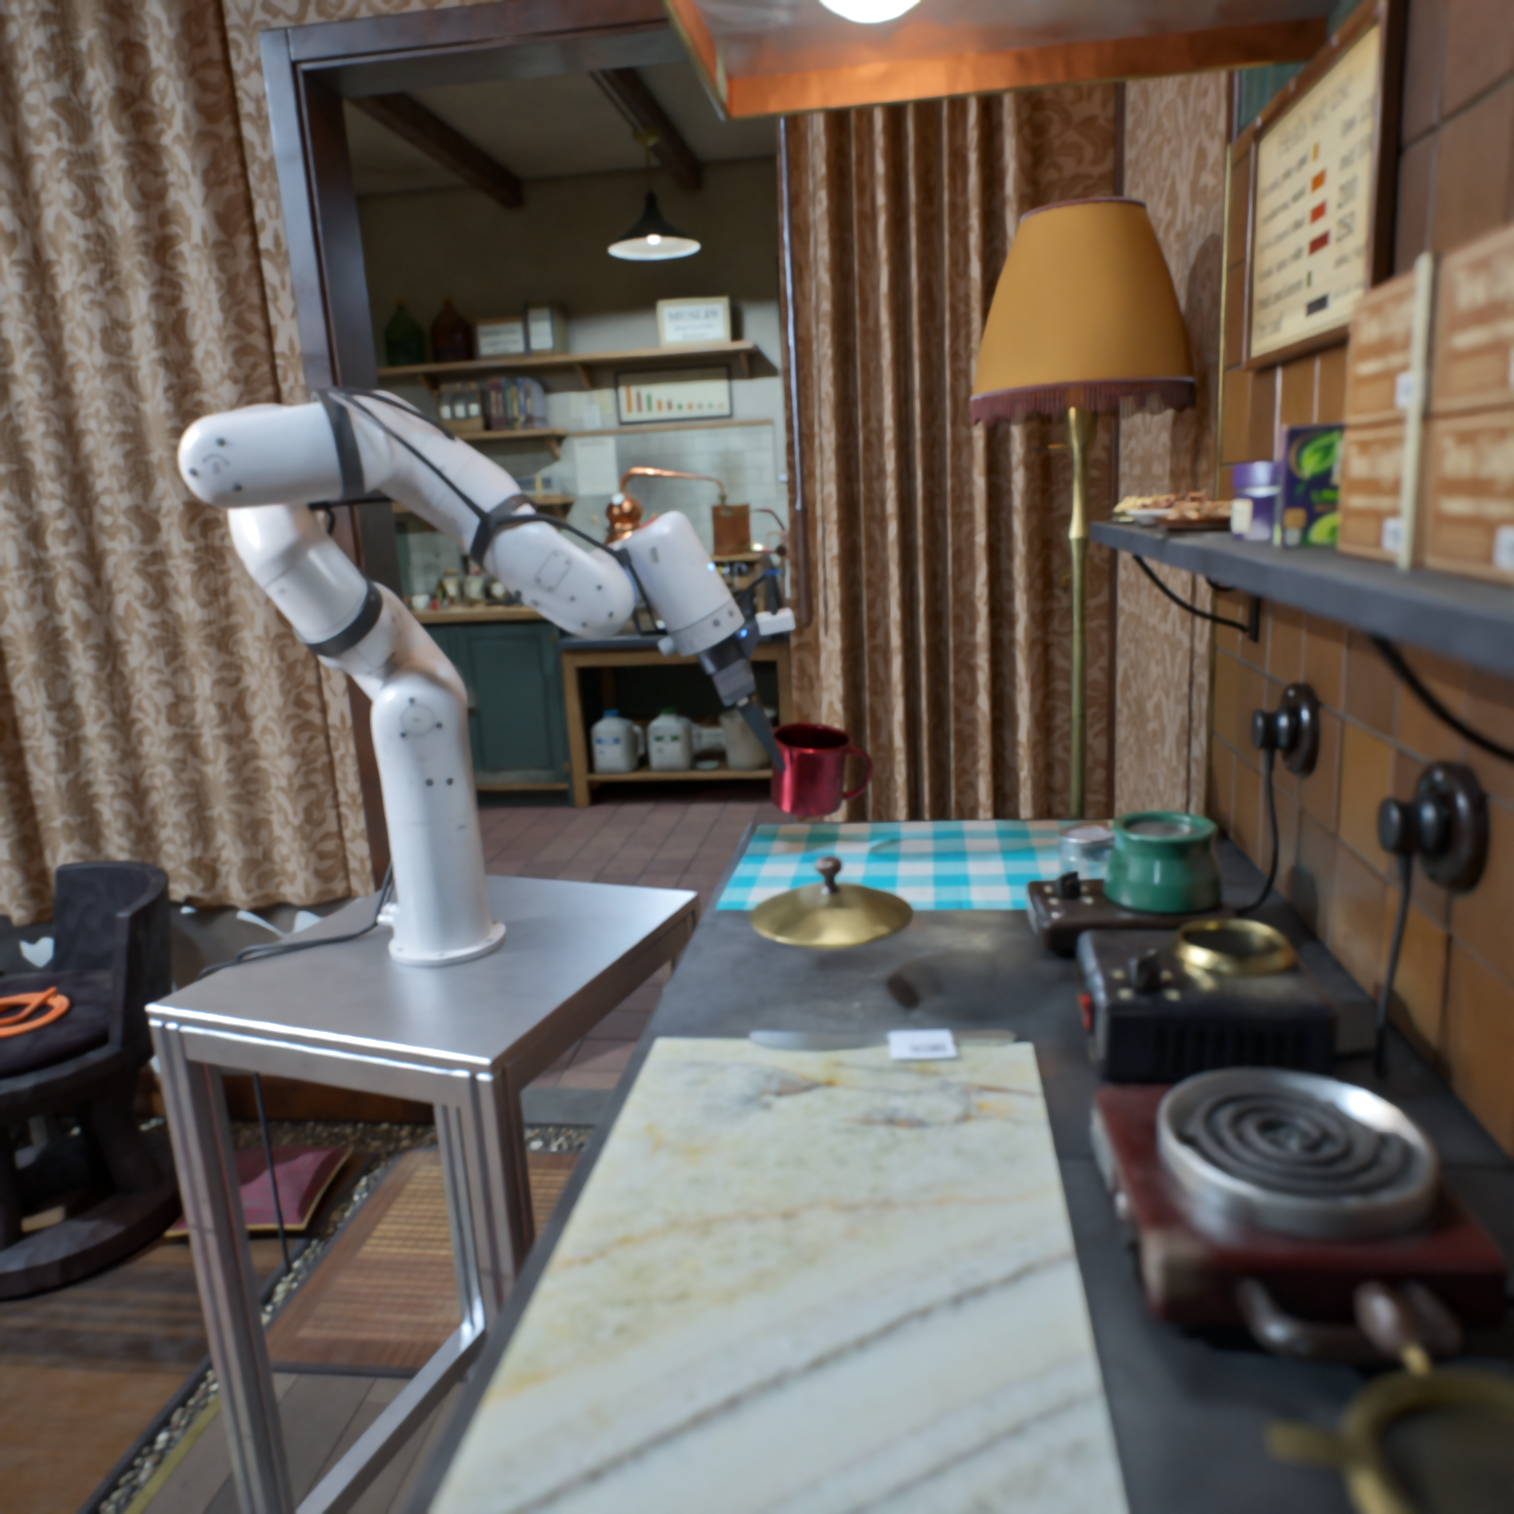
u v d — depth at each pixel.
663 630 1.193
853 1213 0.640
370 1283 1.968
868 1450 0.482
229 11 2.028
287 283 2.123
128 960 1.996
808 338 2.001
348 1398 1.721
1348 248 0.842
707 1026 0.880
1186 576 1.523
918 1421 0.495
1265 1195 0.530
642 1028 2.875
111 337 2.150
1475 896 0.690
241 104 2.061
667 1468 0.478
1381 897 0.833
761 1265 0.601
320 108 2.102
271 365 2.154
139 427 2.197
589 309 5.091
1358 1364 0.468
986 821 1.368
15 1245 1.991
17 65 2.071
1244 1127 0.608
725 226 4.938
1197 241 1.422
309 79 2.066
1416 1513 0.335
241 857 2.345
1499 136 0.643
